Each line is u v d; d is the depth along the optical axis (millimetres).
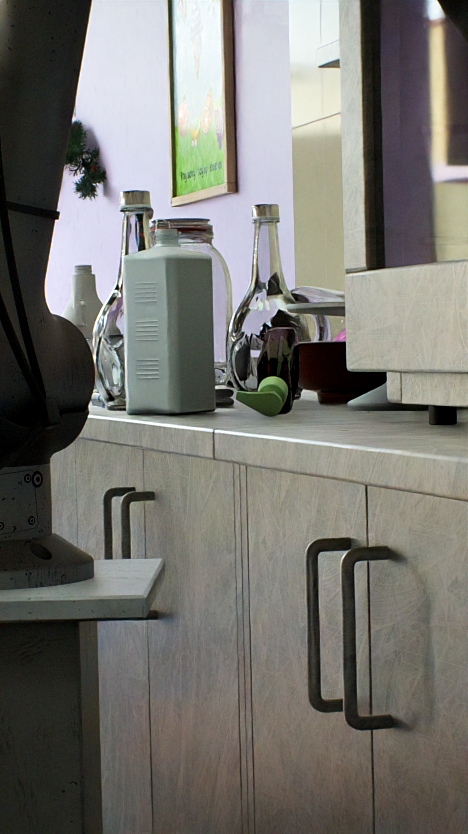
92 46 5696
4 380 1033
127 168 5371
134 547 2345
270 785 1891
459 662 1462
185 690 2158
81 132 5734
